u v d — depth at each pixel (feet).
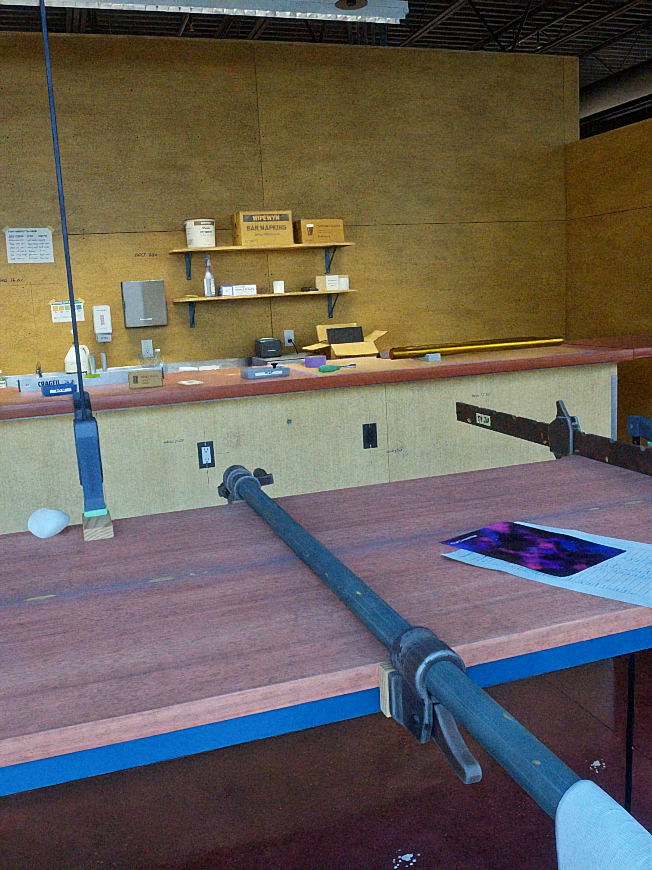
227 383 10.422
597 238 19.307
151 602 3.175
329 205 18.369
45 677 2.573
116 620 3.012
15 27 25.584
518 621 2.808
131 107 16.679
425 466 11.712
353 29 27.656
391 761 7.938
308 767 7.914
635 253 18.088
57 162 4.263
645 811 6.947
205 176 17.381
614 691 9.028
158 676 2.543
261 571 3.466
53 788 7.767
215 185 17.479
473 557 3.486
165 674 2.554
